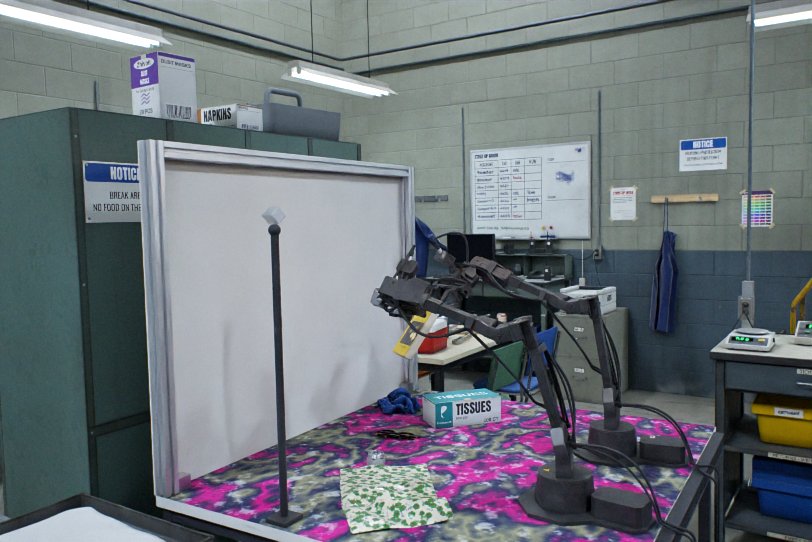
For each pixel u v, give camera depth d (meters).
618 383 1.969
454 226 7.031
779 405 3.314
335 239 2.348
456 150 6.956
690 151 5.756
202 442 1.868
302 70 5.525
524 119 6.536
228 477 1.853
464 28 6.810
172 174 1.765
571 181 6.311
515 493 1.704
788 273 5.433
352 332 2.443
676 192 5.841
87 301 1.832
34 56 4.861
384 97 7.384
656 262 5.848
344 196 2.387
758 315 5.569
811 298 5.360
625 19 5.968
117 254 1.903
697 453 1.962
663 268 5.815
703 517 2.202
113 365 1.901
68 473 1.904
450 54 6.915
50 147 1.839
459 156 6.942
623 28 5.949
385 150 7.426
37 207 1.894
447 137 7.001
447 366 4.083
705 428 2.186
